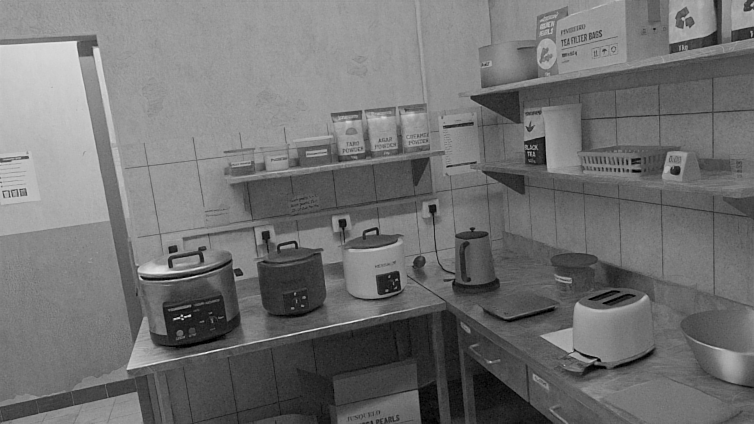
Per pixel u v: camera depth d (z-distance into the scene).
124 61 2.305
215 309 2.013
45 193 3.362
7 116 3.255
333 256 2.666
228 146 2.461
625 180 1.676
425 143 2.594
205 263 2.035
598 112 2.107
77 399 3.560
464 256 2.191
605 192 2.136
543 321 1.892
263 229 2.512
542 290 2.204
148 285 2.015
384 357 2.651
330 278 2.655
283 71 2.495
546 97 2.415
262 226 2.509
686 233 1.800
